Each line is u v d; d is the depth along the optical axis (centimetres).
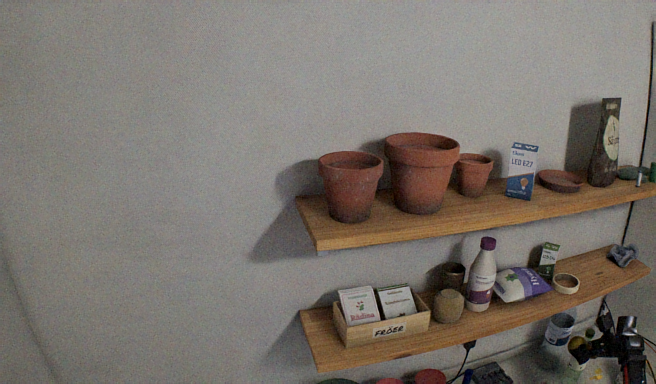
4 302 75.8
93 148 80.6
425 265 110.0
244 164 90.2
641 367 72.1
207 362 103.8
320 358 87.6
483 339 126.4
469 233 110.4
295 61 86.1
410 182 83.0
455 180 104.1
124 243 88.6
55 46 71.6
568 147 110.9
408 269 109.0
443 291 99.7
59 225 83.2
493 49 95.7
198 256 94.0
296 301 103.9
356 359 87.3
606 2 99.8
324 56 87.1
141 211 87.5
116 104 79.3
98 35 73.8
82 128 78.7
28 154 76.5
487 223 83.7
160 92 81.1
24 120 74.1
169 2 75.8
